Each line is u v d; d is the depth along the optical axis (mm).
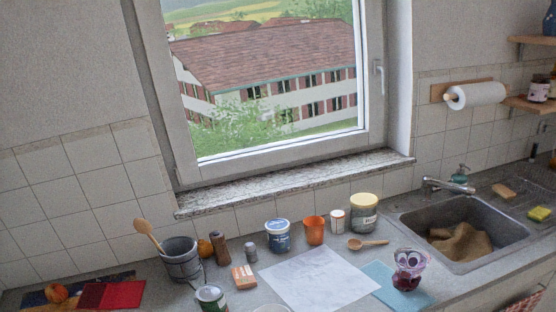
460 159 1528
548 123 1552
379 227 1331
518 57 1335
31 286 1231
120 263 1305
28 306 1129
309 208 1417
